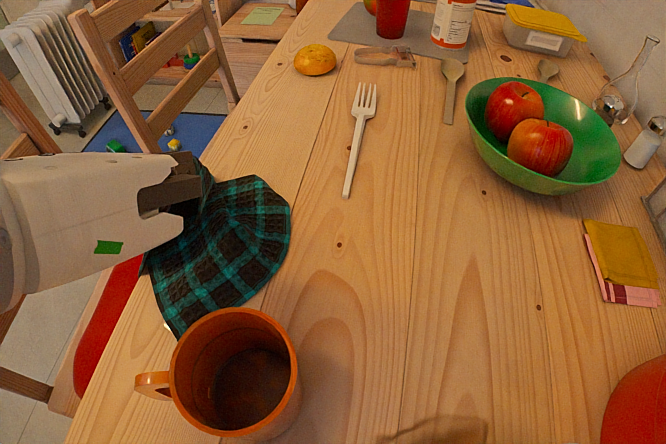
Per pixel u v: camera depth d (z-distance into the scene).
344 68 0.597
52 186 0.113
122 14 0.570
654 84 0.521
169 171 0.177
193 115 1.711
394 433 0.260
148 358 0.293
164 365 0.290
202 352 0.240
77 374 0.471
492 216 0.397
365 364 0.296
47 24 1.277
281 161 0.450
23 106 0.477
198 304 0.320
